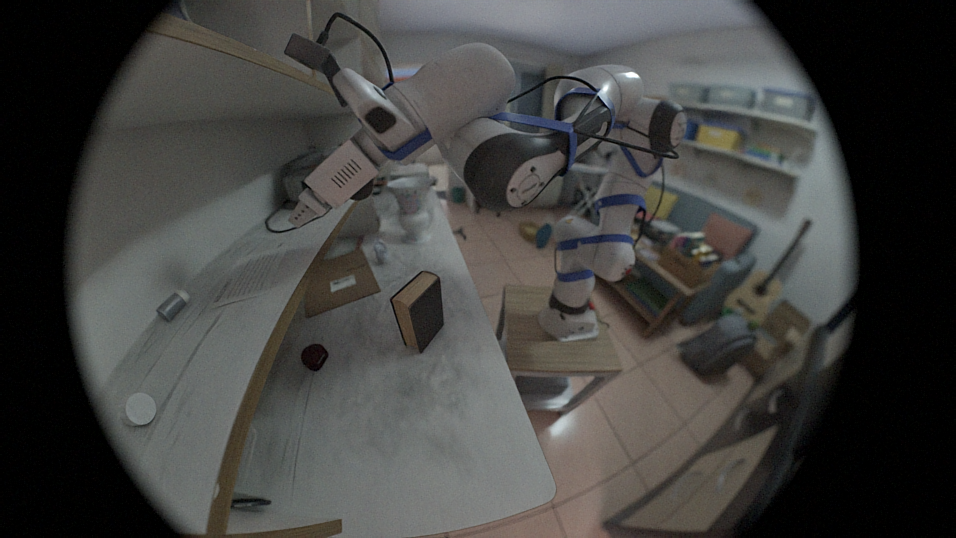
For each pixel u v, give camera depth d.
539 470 0.231
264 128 0.440
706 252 0.840
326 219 0.432
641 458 0.616
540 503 0.192
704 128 1.100
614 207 0.424
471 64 0.170
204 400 0.105
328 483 0.202
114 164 0.093
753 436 0.282
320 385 0.334
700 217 1.388
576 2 1.107
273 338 0.178
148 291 0.157
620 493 0.517
